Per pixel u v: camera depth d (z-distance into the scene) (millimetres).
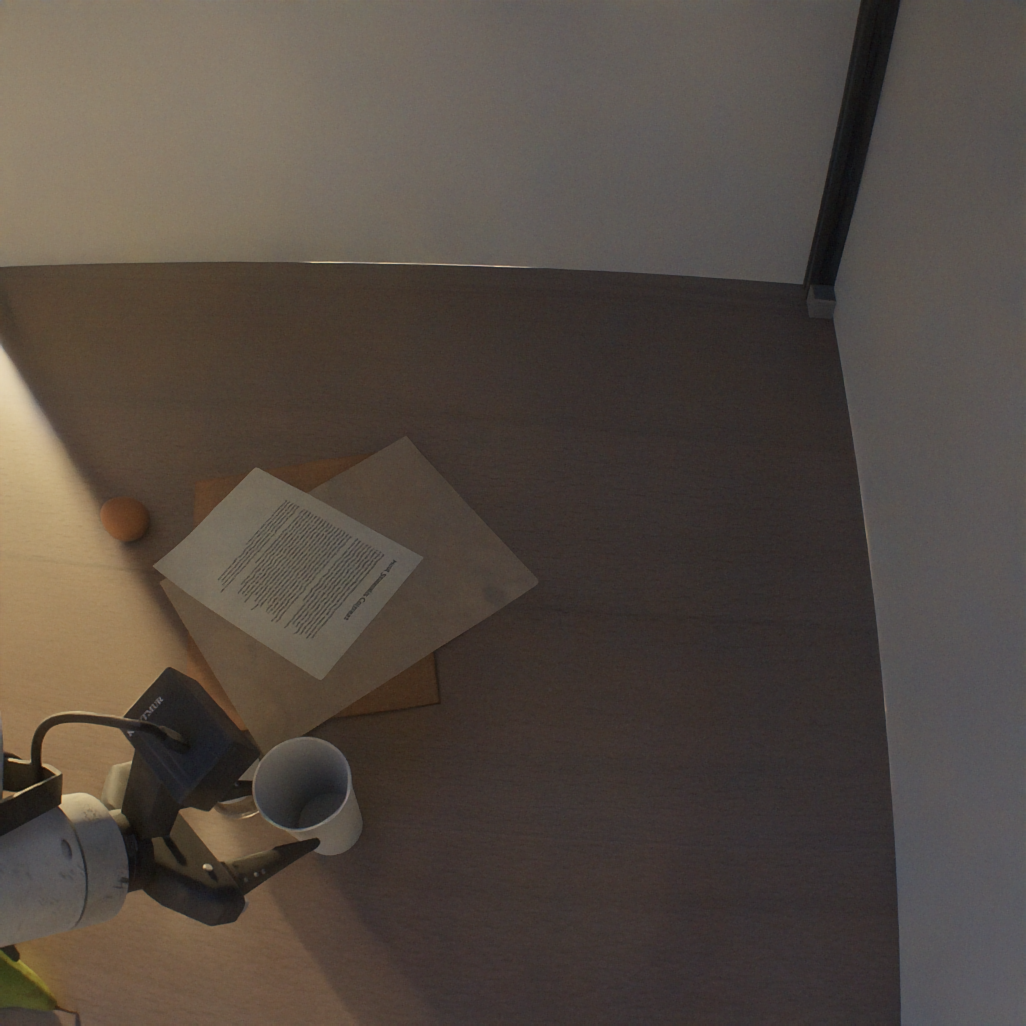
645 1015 584
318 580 817
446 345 1001
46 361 1033
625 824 672
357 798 696
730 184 943
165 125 963
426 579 814
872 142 833
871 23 742
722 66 834
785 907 623
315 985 608
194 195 1041
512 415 932
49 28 867
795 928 613
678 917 625
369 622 788
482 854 664
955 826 532
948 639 588
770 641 759
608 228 1014
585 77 867
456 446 911
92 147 994
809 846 650
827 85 830
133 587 828
